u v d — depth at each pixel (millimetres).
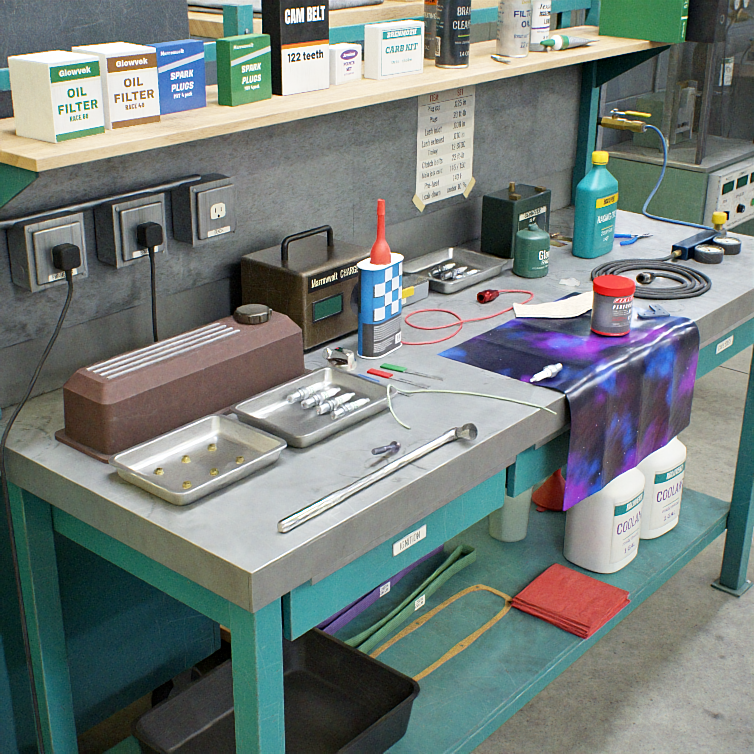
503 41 2349
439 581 2622
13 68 1580
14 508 1867
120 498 1602
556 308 2296
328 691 2287
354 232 2401
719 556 3178
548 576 2643
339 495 1589
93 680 2249
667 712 2583
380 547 1718
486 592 2615
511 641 2449
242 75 1833
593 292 2181
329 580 1642
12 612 2054
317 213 2300
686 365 2243
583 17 4608
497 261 2517
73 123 1589
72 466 1686
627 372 2068
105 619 2231
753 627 2879
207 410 1830
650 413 2170
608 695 2635
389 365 2034
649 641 2822
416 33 2123
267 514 1566
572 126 2940
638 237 2763
